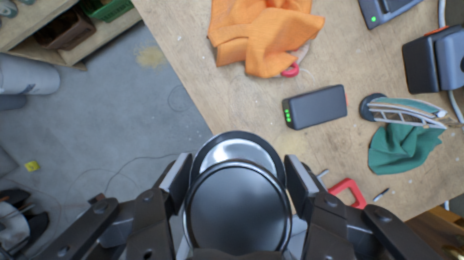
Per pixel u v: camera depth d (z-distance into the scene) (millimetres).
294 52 328
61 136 1226
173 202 82
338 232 55
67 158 1262
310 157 380
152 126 1233
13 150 1236
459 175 401
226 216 92
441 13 319
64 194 1320
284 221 90
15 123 1197
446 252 407
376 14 297
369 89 353
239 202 93
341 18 323
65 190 1314
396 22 328
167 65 1150
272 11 243
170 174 87
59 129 1216
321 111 307
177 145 1268
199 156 116
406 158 369
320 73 343
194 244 90
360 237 62
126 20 954
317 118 310
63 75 1142
